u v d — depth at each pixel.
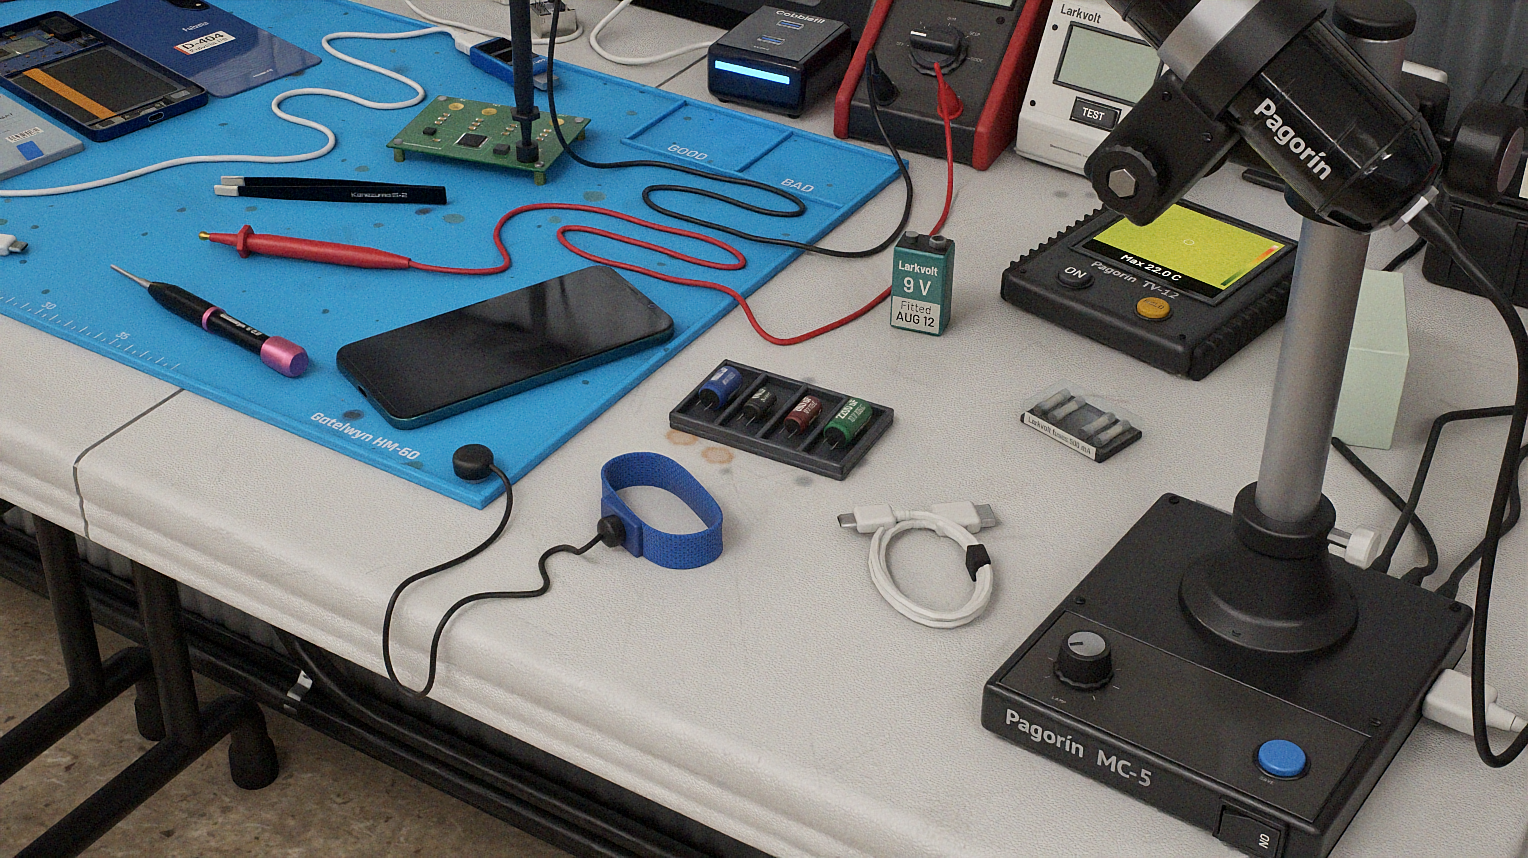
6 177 1.141
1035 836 0.750
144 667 2.020
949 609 0.854
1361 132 0.637
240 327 0.997
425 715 2.002
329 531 0.892
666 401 0.976
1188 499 0.873
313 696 2.037
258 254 1.078
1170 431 0.960
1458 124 0.699
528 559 0.878
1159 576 0.830
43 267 1.065
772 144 1.177
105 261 1.071
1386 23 0.671
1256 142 0.656
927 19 1.189
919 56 1.175
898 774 0.776
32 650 2.187
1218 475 0.932
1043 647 0.794
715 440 0.947
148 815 1.994
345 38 1.295
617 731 0.815
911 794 0.767
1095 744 0.758
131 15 1.318
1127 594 0.821
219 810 2.001
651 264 1.073
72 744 2.072
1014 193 1.145
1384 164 0.636
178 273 1.061
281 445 0.944
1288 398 0.755
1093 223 1.076
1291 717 0.763
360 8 1.329
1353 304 0.734
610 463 0.906
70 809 1.999
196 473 0.926
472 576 0.868
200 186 1.137
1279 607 0.790
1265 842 0.728
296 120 1.197
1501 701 0.811
